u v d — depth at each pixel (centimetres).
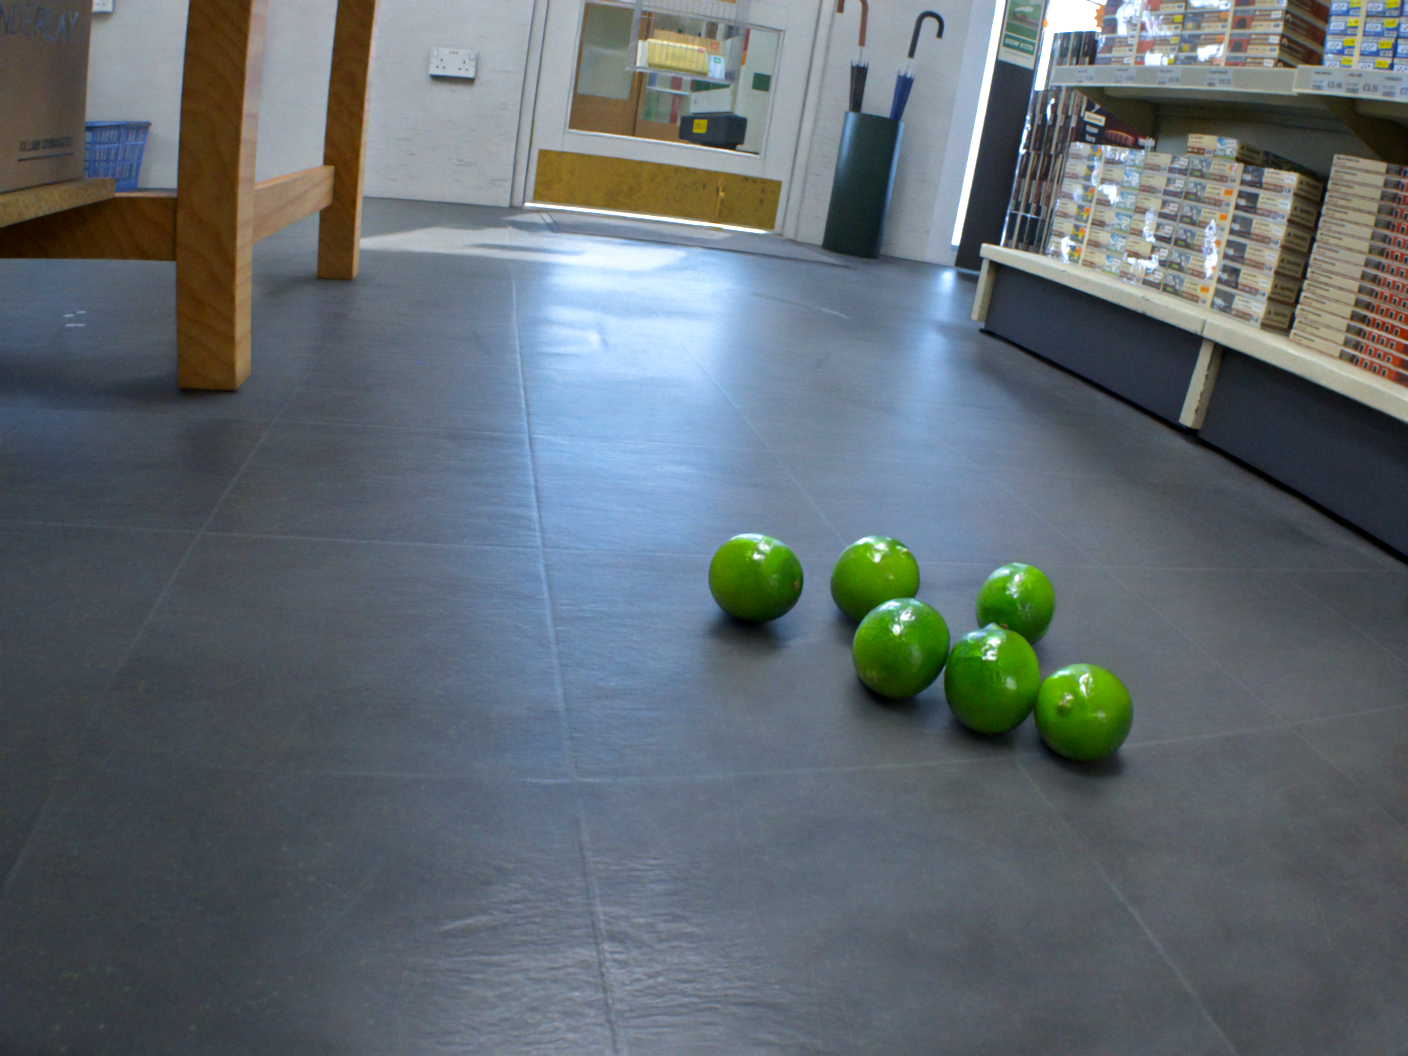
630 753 40.1
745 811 37.5
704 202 297.4
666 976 28.7
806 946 30.8
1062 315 150.3
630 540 61.1
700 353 116.9
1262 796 42.1
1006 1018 28.2
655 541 61.6
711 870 33.9
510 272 157.2
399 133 261.5
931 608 46.7
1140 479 95.7
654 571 57.4
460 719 40.3
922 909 33.1
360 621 46.3
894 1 276.3
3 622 39.0
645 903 31.8
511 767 37.8
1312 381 93.7
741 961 29.8
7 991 21.3
